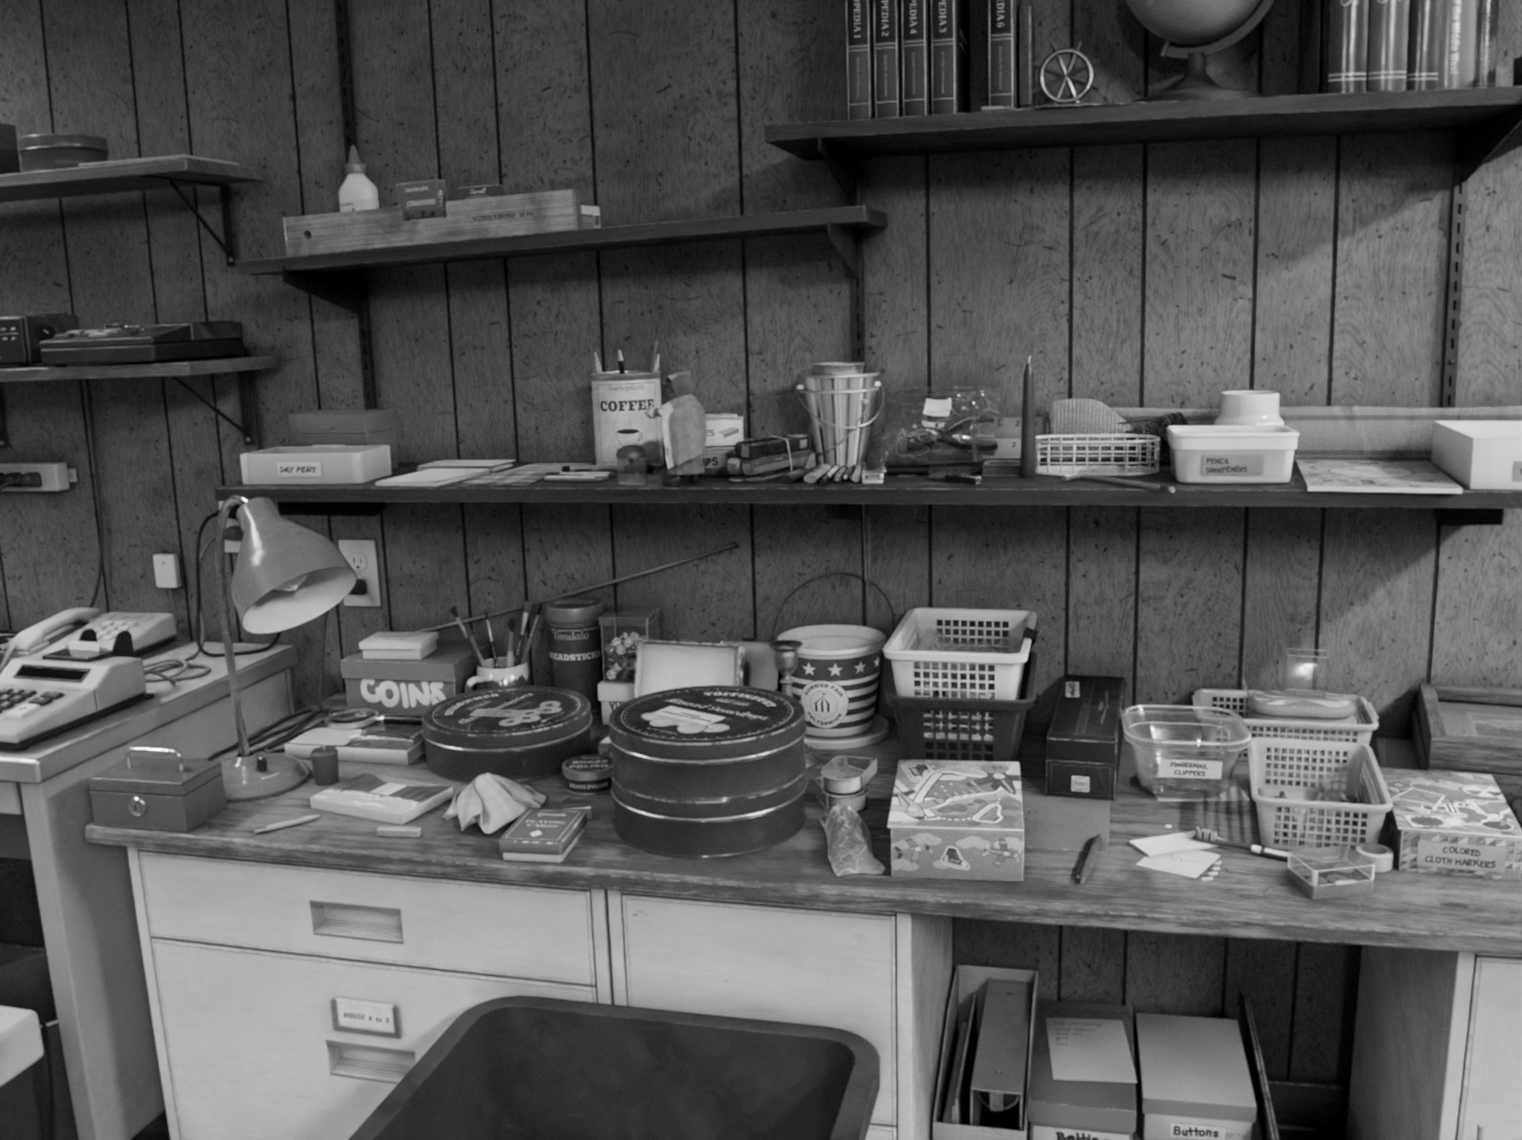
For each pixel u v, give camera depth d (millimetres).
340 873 1672
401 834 1646
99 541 2384
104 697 1857
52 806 1740
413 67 2063
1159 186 1833
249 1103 1784
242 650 2246
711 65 1951
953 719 1758
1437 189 1748
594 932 1597
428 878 1640
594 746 1975
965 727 1799
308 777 1874
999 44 1642
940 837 1470
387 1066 1744
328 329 2186
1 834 2497
